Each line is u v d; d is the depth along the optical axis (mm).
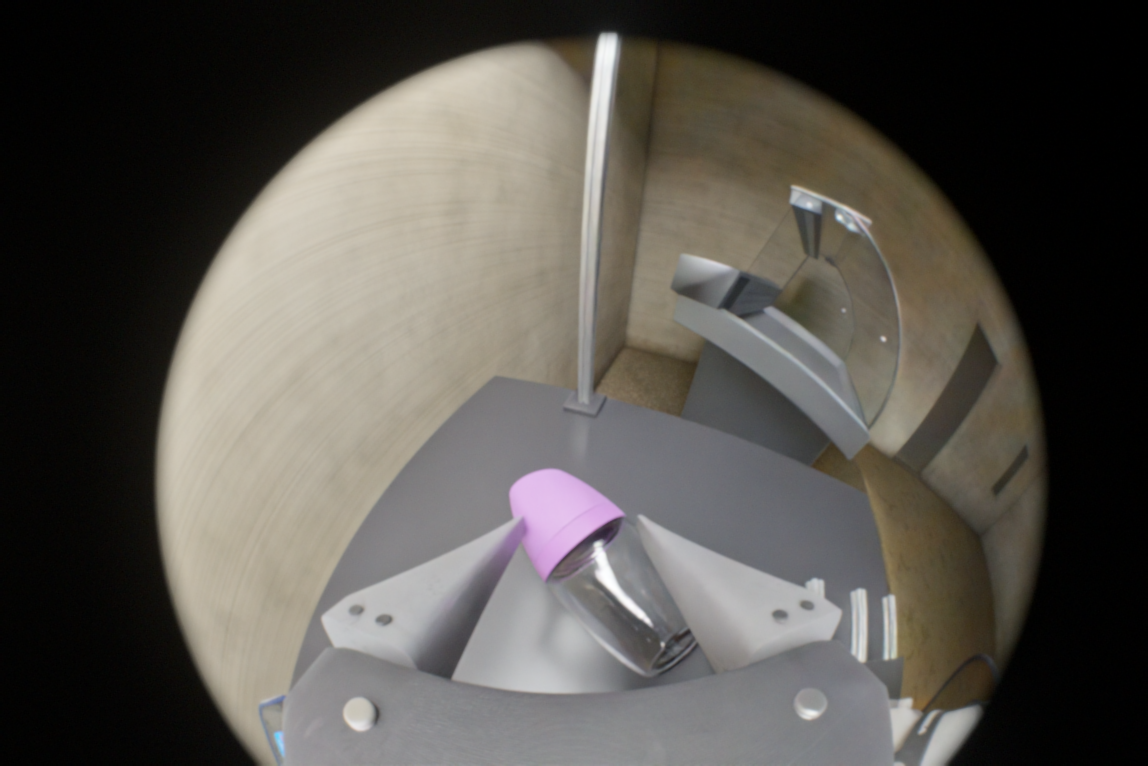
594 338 338
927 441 1339
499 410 421
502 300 551
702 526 307
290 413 163
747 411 987
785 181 557
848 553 282
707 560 84
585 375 384
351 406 277
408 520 280
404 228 193
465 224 301
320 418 222
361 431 314
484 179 243
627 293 1728
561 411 425
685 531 302
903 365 1050
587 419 416
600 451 373
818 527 312
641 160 758
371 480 362
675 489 340
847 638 199
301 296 104
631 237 1283
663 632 114
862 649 168
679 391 1821
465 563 77
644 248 1456
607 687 192
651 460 369
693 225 1180
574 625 229
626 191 853
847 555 280
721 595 61
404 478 319
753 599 55
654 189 1012
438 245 283
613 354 1959
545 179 381
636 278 1688
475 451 360
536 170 329
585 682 194
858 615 204
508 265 498
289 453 176
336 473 277
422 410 452
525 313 677
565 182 454
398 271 243
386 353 310
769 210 833
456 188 212
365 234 138
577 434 392
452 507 299
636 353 2178
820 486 366
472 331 505
